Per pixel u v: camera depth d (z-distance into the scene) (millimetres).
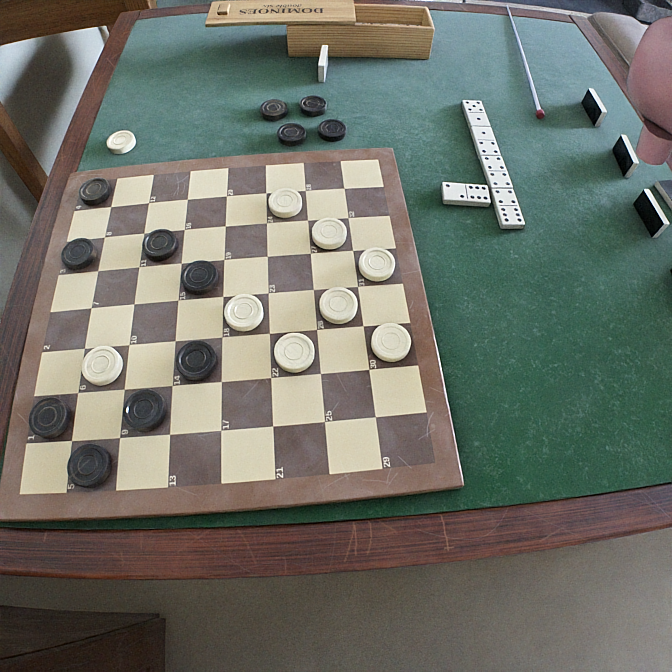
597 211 451
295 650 845
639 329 389
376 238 408
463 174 465
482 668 835
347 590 899
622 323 392
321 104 499
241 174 439
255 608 877
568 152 491
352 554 302
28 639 489
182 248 397
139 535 302
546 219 442
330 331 365
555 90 546
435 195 450
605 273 416
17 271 396
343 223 414
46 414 319
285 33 580
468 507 319
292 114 500
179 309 369
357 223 415
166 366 347
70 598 862
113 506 299
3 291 1020
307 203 424
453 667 836
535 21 632
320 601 888
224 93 516
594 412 353
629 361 375
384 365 353
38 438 317
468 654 847
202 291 372
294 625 866
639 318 395
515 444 340
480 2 1996
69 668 462
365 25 519
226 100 509
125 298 372
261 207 420
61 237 400
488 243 425
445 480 315
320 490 310
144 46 565
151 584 887
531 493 324
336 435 327
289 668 829
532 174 471
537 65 571
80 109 502
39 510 294
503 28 613
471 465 332
